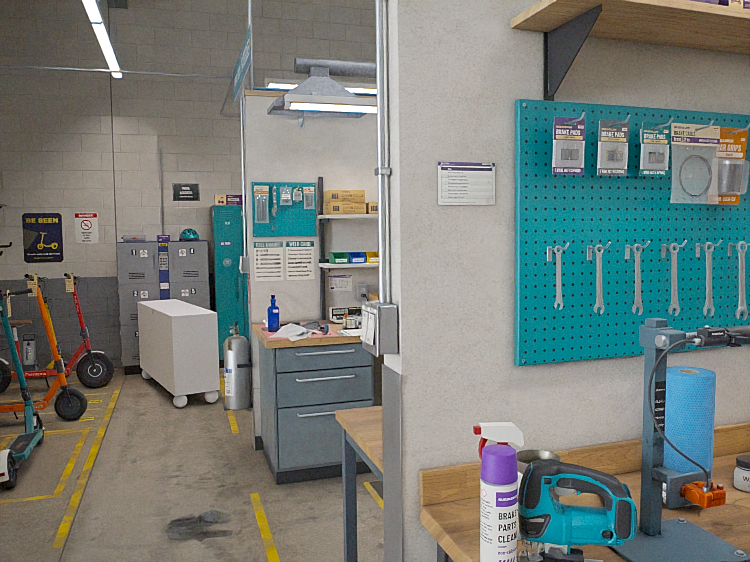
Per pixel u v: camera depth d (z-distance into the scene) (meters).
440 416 1.399
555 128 1.358
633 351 1.520
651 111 1.489
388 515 1.470
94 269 6.880
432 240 1.365
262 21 7.246
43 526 3.177
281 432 3.623
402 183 1.335
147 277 6.597
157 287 6.635
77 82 6.699
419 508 1.399
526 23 1.350
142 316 6.254
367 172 4.418
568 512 1.080
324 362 3.672
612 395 1.538
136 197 6.963
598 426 1.532
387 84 1.381
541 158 1.406
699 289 1.570
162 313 5.523
